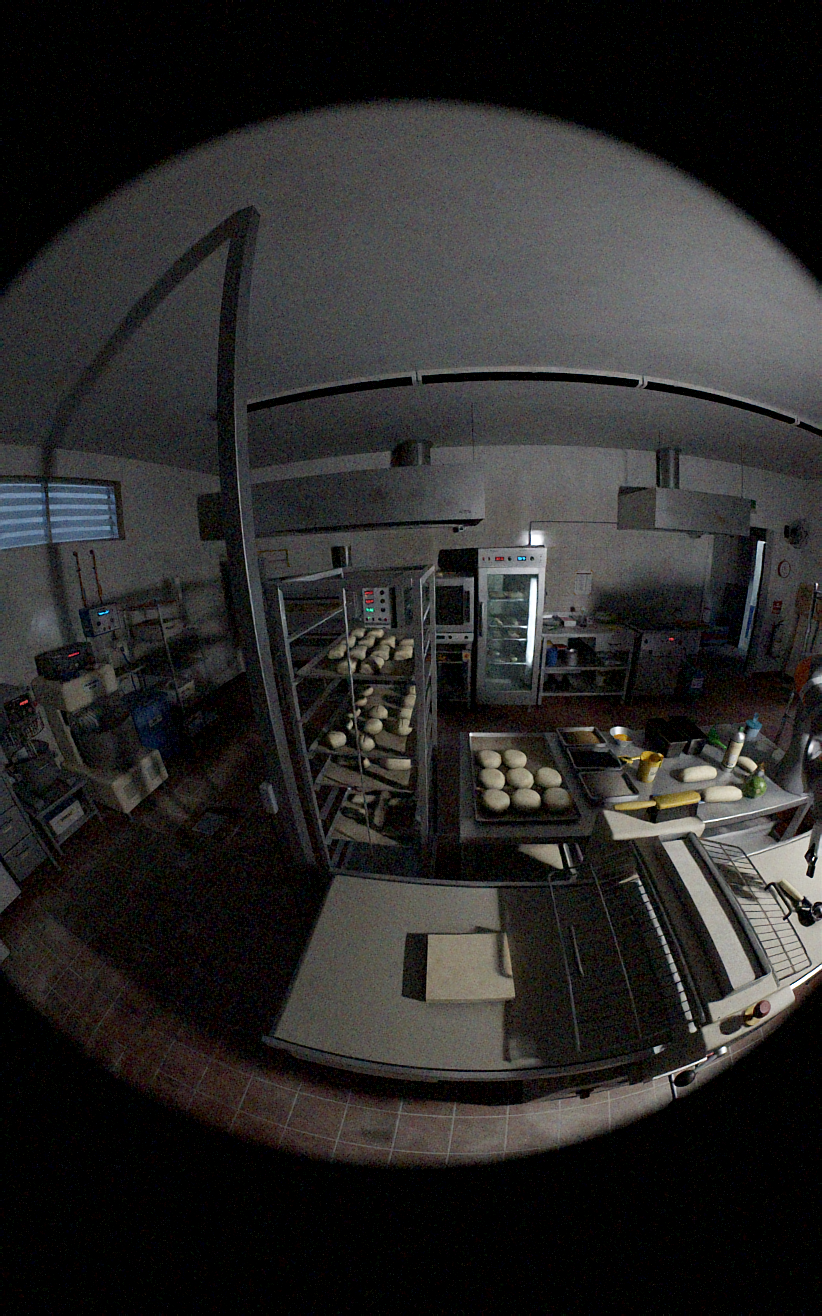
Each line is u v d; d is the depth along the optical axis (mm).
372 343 1525
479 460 3667
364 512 2715
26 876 1104
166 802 2261
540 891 818
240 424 756
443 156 411
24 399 1039
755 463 2926
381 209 638
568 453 3501
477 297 1141
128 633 2832
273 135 254
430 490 2600
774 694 3297
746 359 1113
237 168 350
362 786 1141
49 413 1328
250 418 2378
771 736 2514
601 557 3770
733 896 506
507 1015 496
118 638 2750
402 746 1191
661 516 2794
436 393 2220
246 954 1231
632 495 3204
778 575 3405
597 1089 407
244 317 680
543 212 606
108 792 1900
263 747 993
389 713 1436
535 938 680
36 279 360
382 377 1902
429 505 2633
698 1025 294
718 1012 262
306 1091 612
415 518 2676
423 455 3419
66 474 2020
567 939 661
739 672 4095
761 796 972
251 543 854
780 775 998
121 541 2733
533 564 3111
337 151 370
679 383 1626
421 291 1107
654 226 521
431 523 3832
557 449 3508
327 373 1823
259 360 1550
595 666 3505
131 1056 494
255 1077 630
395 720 1376
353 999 551
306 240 747
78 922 1095
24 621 1783
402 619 3424
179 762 2794
